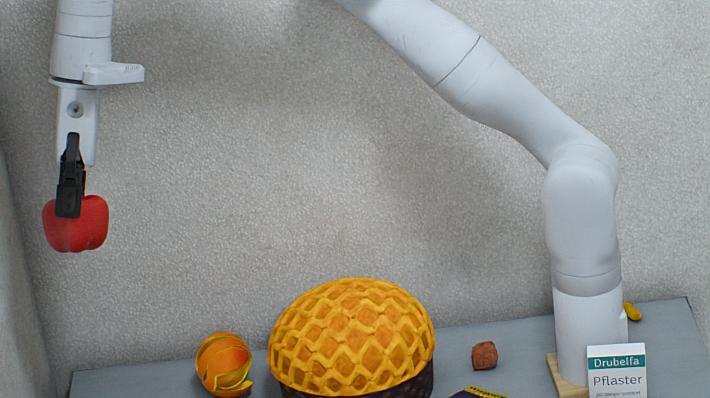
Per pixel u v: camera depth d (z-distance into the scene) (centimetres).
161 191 249.1
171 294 256.4
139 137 245.1
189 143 246.4
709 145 256.1
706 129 254.9
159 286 255.6
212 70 242.1
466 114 230.3
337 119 247.5
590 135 234.7
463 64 226.3
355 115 247.6
